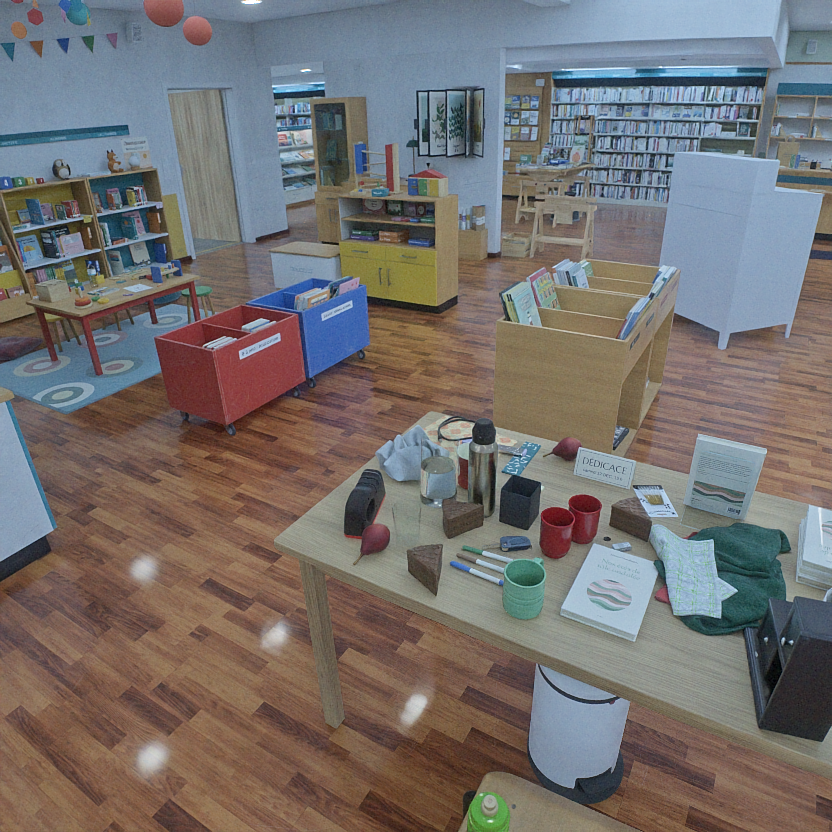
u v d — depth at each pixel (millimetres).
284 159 11405
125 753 1743
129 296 4402
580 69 10205
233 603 2301
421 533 1486
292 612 2255
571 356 2639
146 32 6461
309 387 4070
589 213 6854
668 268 3426
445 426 1970
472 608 1259
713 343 4622
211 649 2101
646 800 1586
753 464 1370
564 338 2621
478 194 7089
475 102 6504
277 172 8703
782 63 8376
